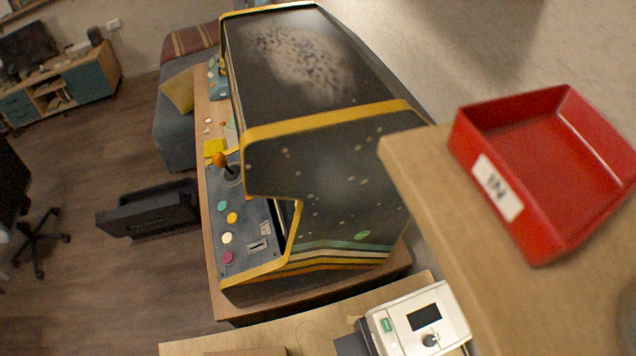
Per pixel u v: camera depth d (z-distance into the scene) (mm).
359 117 269
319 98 300
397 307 446
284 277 535
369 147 307
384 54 640
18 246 1508
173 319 1305
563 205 158
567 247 107
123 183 1864
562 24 223
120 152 2057
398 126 295
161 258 1521
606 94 195
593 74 205
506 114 195
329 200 365
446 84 461
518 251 143
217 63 1104
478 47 364
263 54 363
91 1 2053
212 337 529
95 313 1288
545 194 164
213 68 1174
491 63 349
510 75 322
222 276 514
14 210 1123
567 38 223
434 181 178
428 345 391
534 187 169
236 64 350
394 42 584
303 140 271
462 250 147
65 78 2080
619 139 159
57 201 1764
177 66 2008
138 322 1281
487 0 317
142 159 2002
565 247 108
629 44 155
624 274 120
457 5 375
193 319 1311
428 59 489
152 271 1469
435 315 431
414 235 698
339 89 310
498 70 340
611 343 96
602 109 204
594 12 181
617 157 163
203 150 941
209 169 676
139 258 1515
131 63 2661
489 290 131
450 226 158
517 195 135
